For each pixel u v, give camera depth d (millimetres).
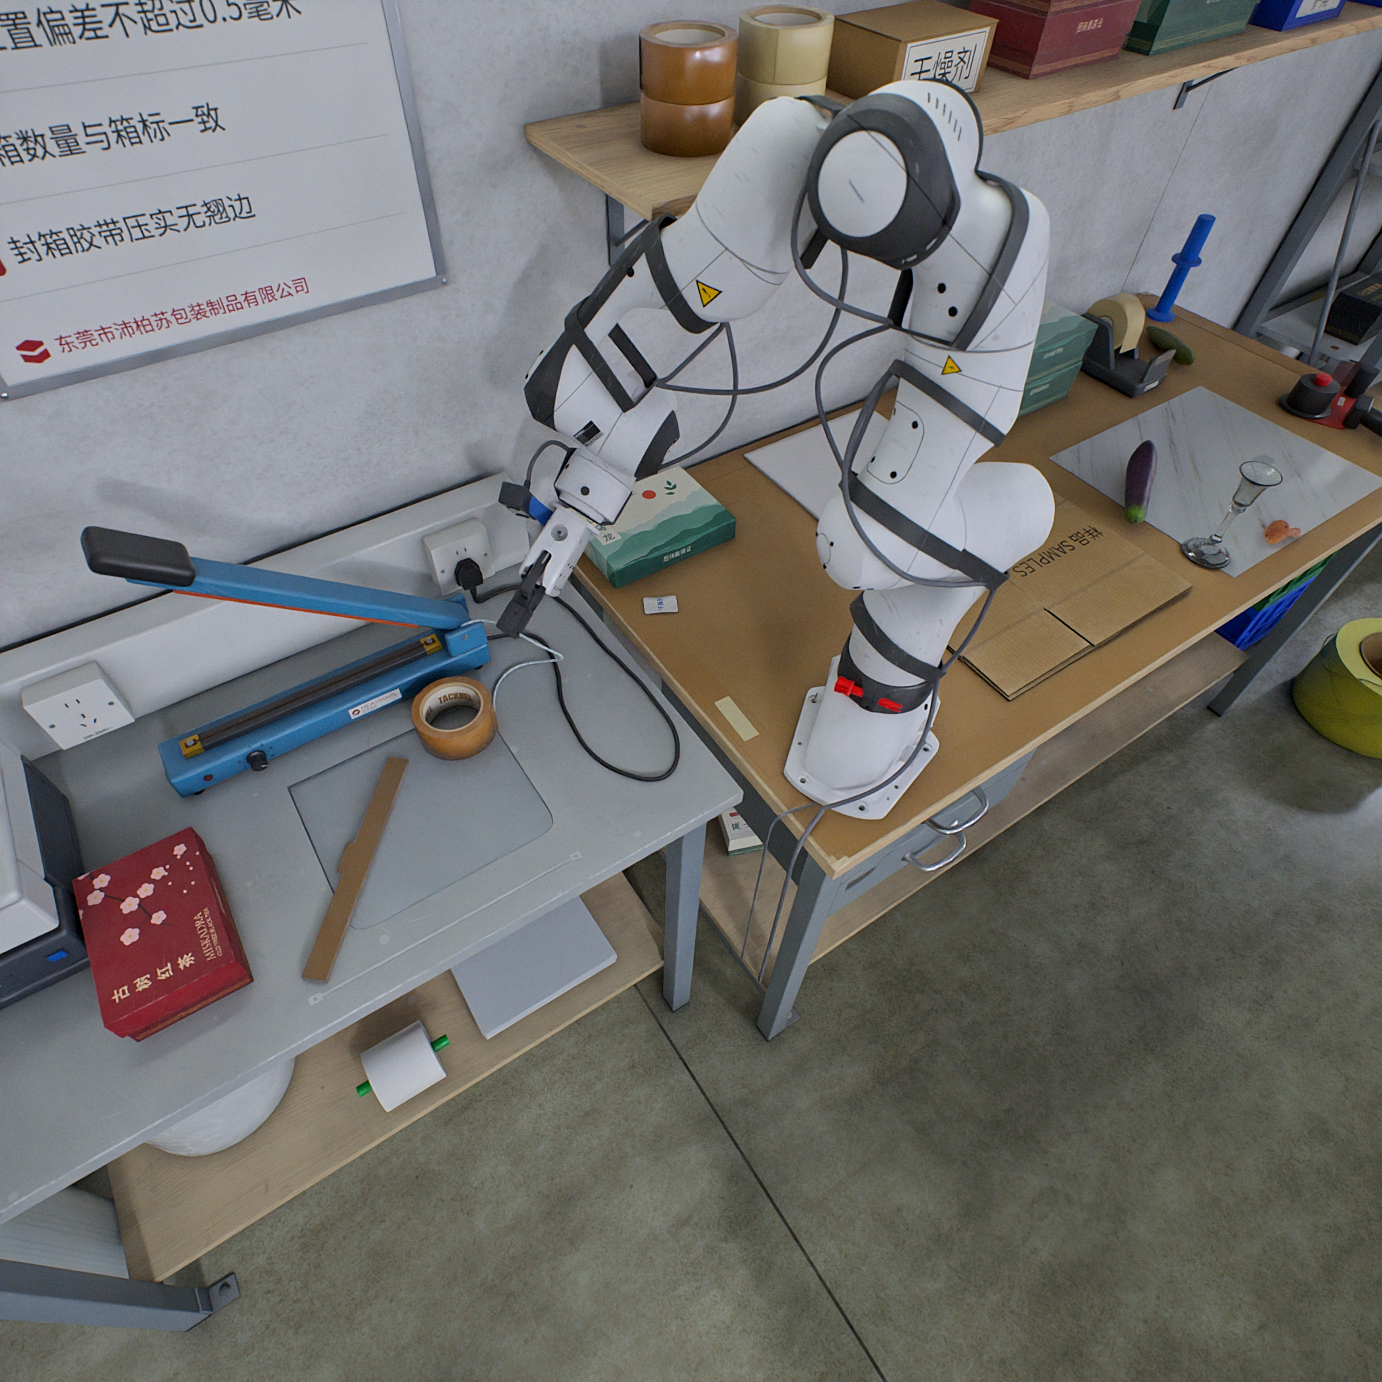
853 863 1001
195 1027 860
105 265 831
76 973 892
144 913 873
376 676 1104
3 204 762
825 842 1005
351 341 1020
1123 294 1615
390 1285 1375
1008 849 1903
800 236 737
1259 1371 1316
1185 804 1982
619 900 1624
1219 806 1979
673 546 1287
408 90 873
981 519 812
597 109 995
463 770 1067
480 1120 1536
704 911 1642
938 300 688
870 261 1409
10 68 710
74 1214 1184
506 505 1019
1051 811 1968
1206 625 1241
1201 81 1534
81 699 1009
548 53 931
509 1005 1493
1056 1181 1479
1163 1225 1438
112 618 1052
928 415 742
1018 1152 1508
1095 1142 1519
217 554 1107
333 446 1098
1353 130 1957
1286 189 2009
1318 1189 1475
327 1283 1377
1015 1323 1350
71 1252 1182
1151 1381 1306
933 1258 1404
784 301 1362
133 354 895
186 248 858
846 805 1027
